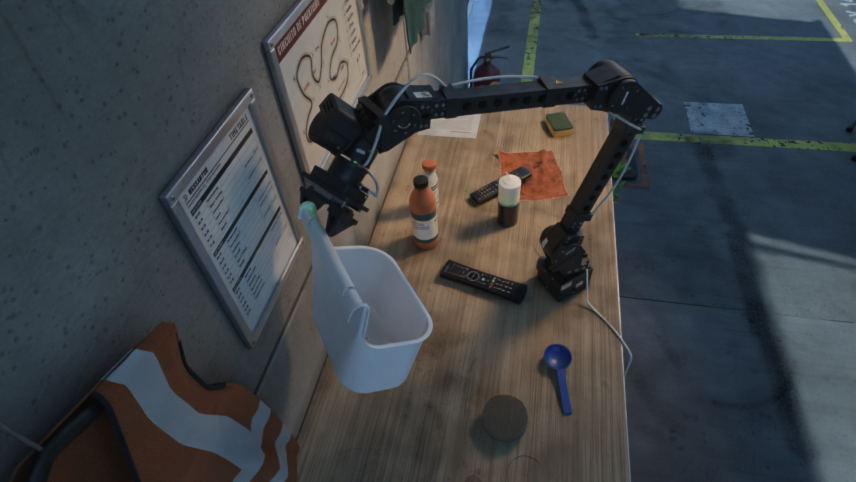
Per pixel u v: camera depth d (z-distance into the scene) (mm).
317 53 989
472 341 1216
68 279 499
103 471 527
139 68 561
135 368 521
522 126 1783
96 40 504
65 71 474
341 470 1034
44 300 476
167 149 617
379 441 1069
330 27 1037
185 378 606
